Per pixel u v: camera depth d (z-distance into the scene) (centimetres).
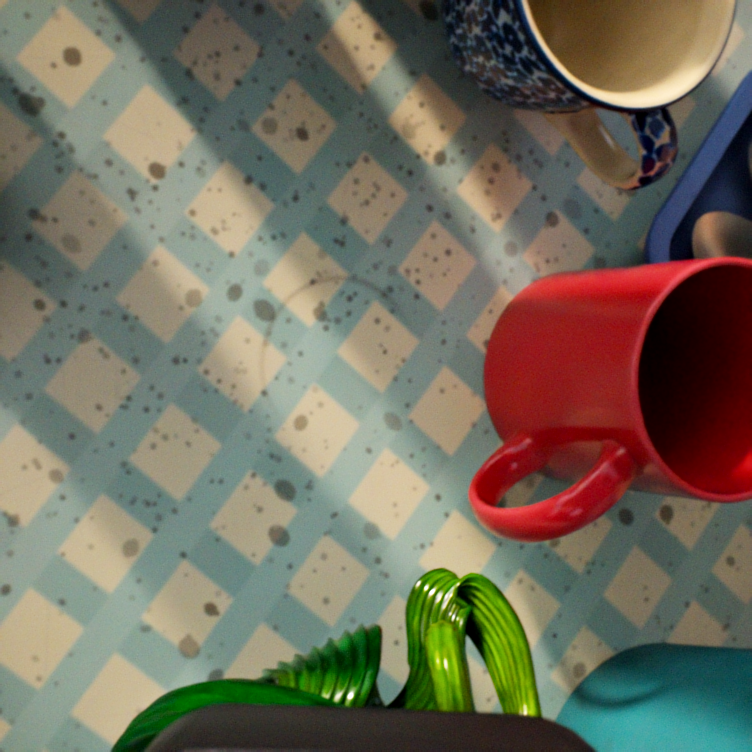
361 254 54.9
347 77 54.5
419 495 56.0
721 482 52.5
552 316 53.8
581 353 51.1
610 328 50.1
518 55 49.9
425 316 56.0
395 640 55.7
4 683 49.5
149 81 51.4
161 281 51.6
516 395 54.9
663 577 60.9
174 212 51.8
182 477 52.1
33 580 49.9
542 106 52.8
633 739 53.9
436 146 56.1
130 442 51.2
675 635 61.2
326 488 54.4
